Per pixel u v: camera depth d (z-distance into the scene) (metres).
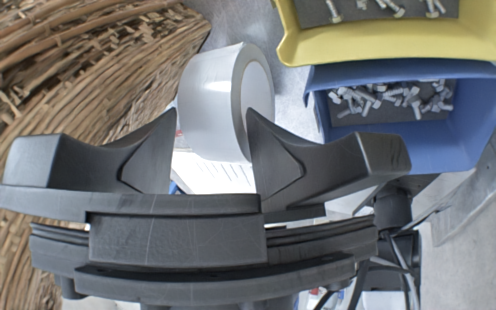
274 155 0.091
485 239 0.134
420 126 0.158
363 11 0.109
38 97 0.061
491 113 0.070
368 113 0.180
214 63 0.132
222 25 0.171
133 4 0.120
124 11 0.104
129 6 0.117
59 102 0.069
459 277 0.173
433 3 0.076
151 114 0.200
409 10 0.091
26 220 0.052
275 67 0.191
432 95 0.132
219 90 0.125
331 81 0.116
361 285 0.077
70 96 0.074
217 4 0.154
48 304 0.066
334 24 0.133
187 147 0.373
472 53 0.055
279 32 0.161
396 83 0.143
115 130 0.115
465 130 0.110
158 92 0.169
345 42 0.107
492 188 0.118
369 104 0.159
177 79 0.210
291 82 0.199
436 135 0.142
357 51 0.095
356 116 0.189
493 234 0.118
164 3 0.133
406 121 0.170
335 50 0.104
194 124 0.141
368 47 0.093
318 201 0.074
